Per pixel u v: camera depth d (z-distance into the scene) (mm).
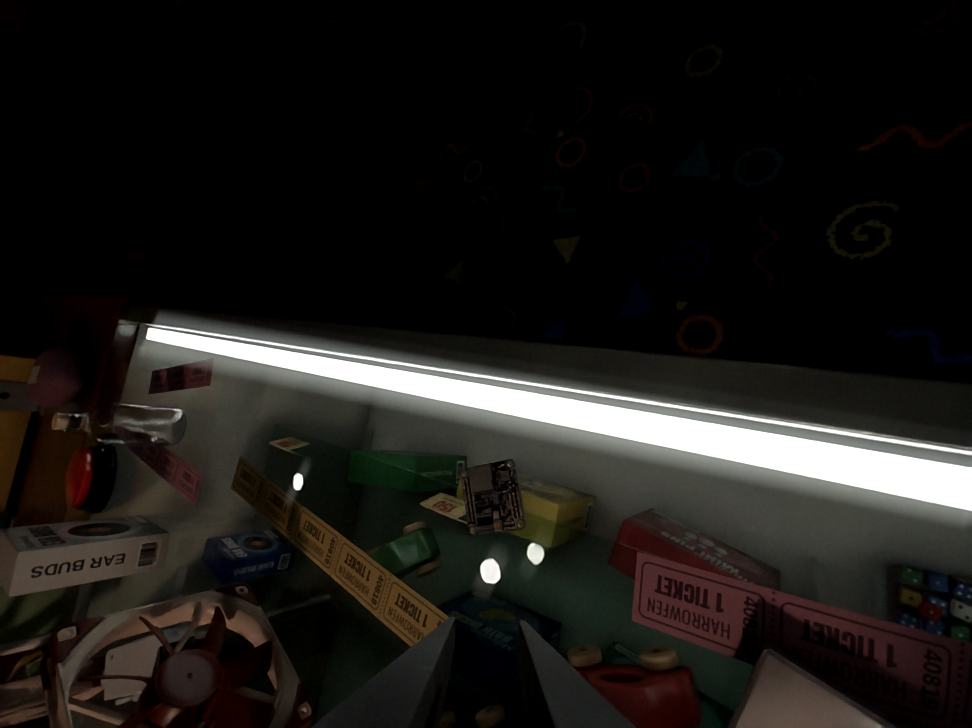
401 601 265
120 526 441
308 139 2250
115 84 3045
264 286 2229
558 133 1381
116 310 658
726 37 1136
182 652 282
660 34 1243
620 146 1252
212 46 2187
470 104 1627
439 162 1664
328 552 307
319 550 313
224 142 2857
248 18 1959
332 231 1977
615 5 1346
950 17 879
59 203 2880
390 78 1942
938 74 879
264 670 308
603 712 93
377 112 1950
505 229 1430
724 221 1060
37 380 643
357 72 2104
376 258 1769
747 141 1063
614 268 1197
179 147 3327
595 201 1266
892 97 917
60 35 2793
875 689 147
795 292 953
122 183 3134
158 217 3308
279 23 1955
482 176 1528
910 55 911
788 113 1023
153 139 3253
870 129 929
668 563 189
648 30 1267
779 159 1017
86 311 745
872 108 933
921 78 894
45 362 650
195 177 3032
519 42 1544
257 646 309
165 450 479
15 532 392
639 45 1275
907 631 146
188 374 480
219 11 1949
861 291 890
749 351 983
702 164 1114
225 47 2177
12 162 2688
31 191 2769
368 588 281
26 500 746
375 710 91
